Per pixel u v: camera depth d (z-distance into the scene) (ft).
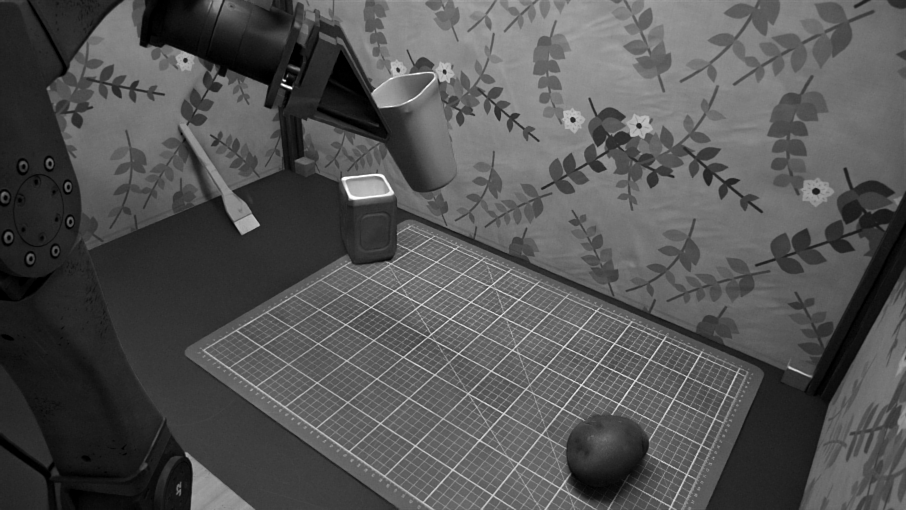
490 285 3.026
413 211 3.585
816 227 2.321
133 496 1.422
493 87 2.907
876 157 2.106
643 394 2.463
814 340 2.509
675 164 2.545
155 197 3.303
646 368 2.591
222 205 3.548
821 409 2.458
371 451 2.155
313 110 1.654
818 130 2.178
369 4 3.131
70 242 1.033
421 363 2.540
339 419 2.267
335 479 2.061
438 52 3.007
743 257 2.541
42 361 1.121
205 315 2.726
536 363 2.579
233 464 2.085
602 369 2.571
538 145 2.898
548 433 2.268
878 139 2.080
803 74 2.132
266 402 2.314
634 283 2.908
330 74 1.614
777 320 2.568
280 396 2.343
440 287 2.988
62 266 1.044
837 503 1.530
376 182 3.147
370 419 2.275
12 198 0.890
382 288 2.955
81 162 2.908
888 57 1.966
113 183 3.079
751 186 2.401
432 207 3.481
